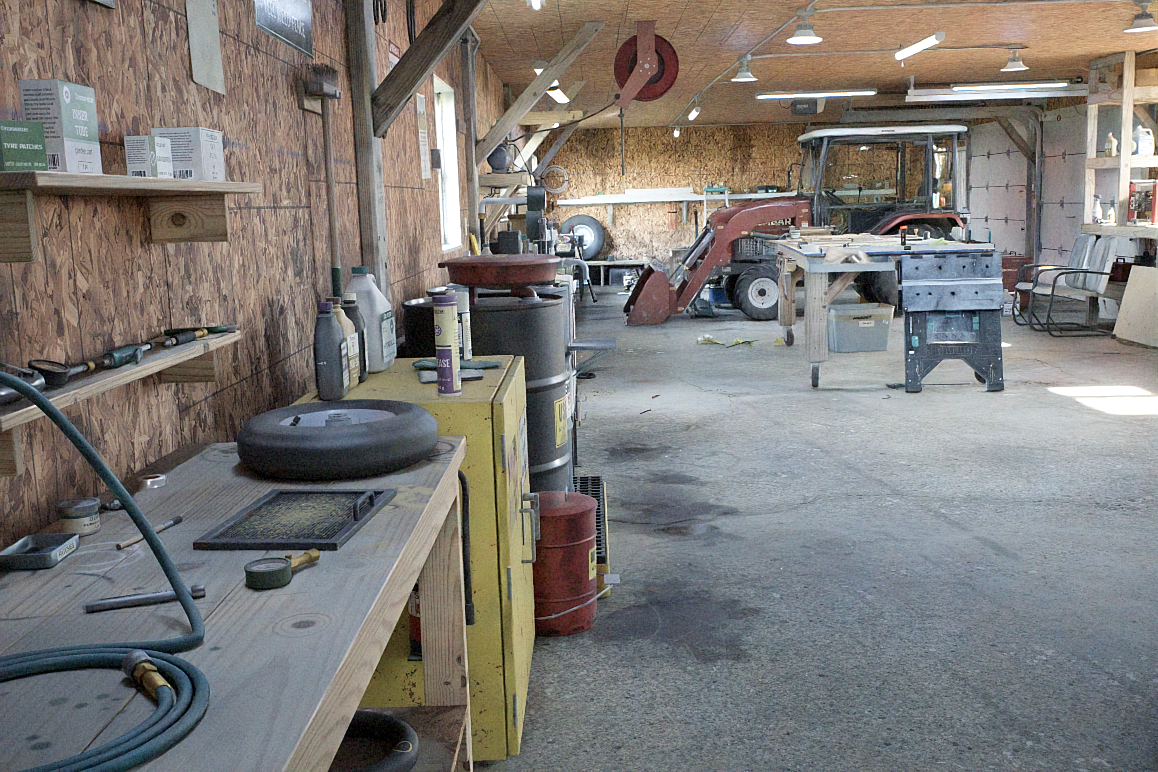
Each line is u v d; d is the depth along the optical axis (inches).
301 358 130.14
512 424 113.71
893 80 488.04
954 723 116.83
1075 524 184.34
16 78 67.29
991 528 183.64
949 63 430.19
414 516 68.46
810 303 319.95
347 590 55.52
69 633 50.96
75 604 54.77
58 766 37.64
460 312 127.74
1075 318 472.78
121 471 80.39
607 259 754.36
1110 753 109.62
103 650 47.48
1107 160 423.58
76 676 46.15
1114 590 153.71
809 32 291.05
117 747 38.68
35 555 60.24
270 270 118.75
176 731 39.96
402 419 80.42
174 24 93.23
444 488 78.73
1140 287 399.44
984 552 171.60
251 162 113.23
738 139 740.73
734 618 147.98
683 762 110.56
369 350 122.00
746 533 185.24
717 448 248.91
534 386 155.29
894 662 132.49
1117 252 503.22
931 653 134.72
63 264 72.54
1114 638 137.42
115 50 81.51
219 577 58.15
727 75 447.07
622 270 734.59
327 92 133.01
